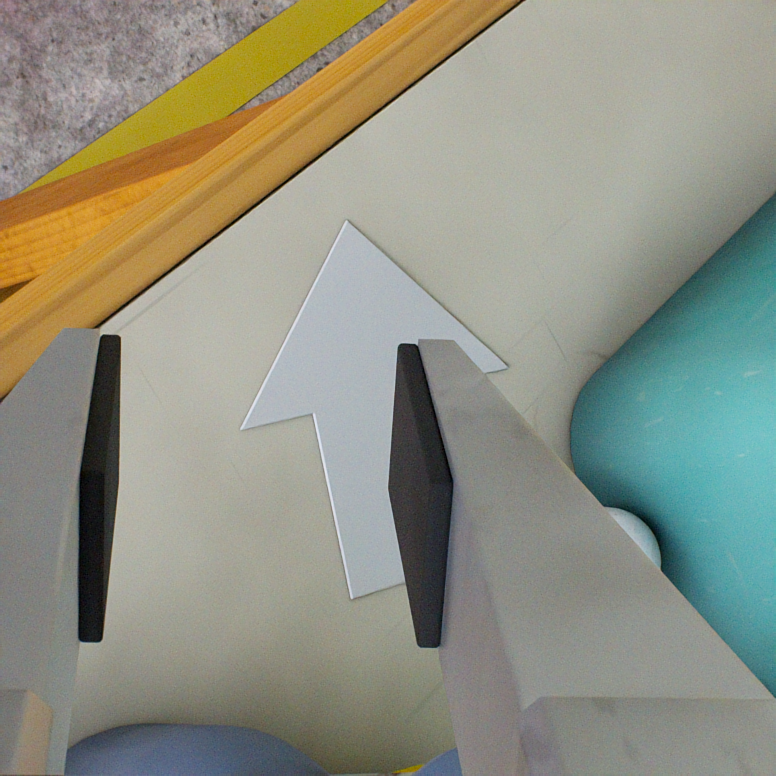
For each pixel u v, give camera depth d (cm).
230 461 71.5
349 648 74.0
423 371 18.9
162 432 69.8
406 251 78.0
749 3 93.3
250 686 71.0
